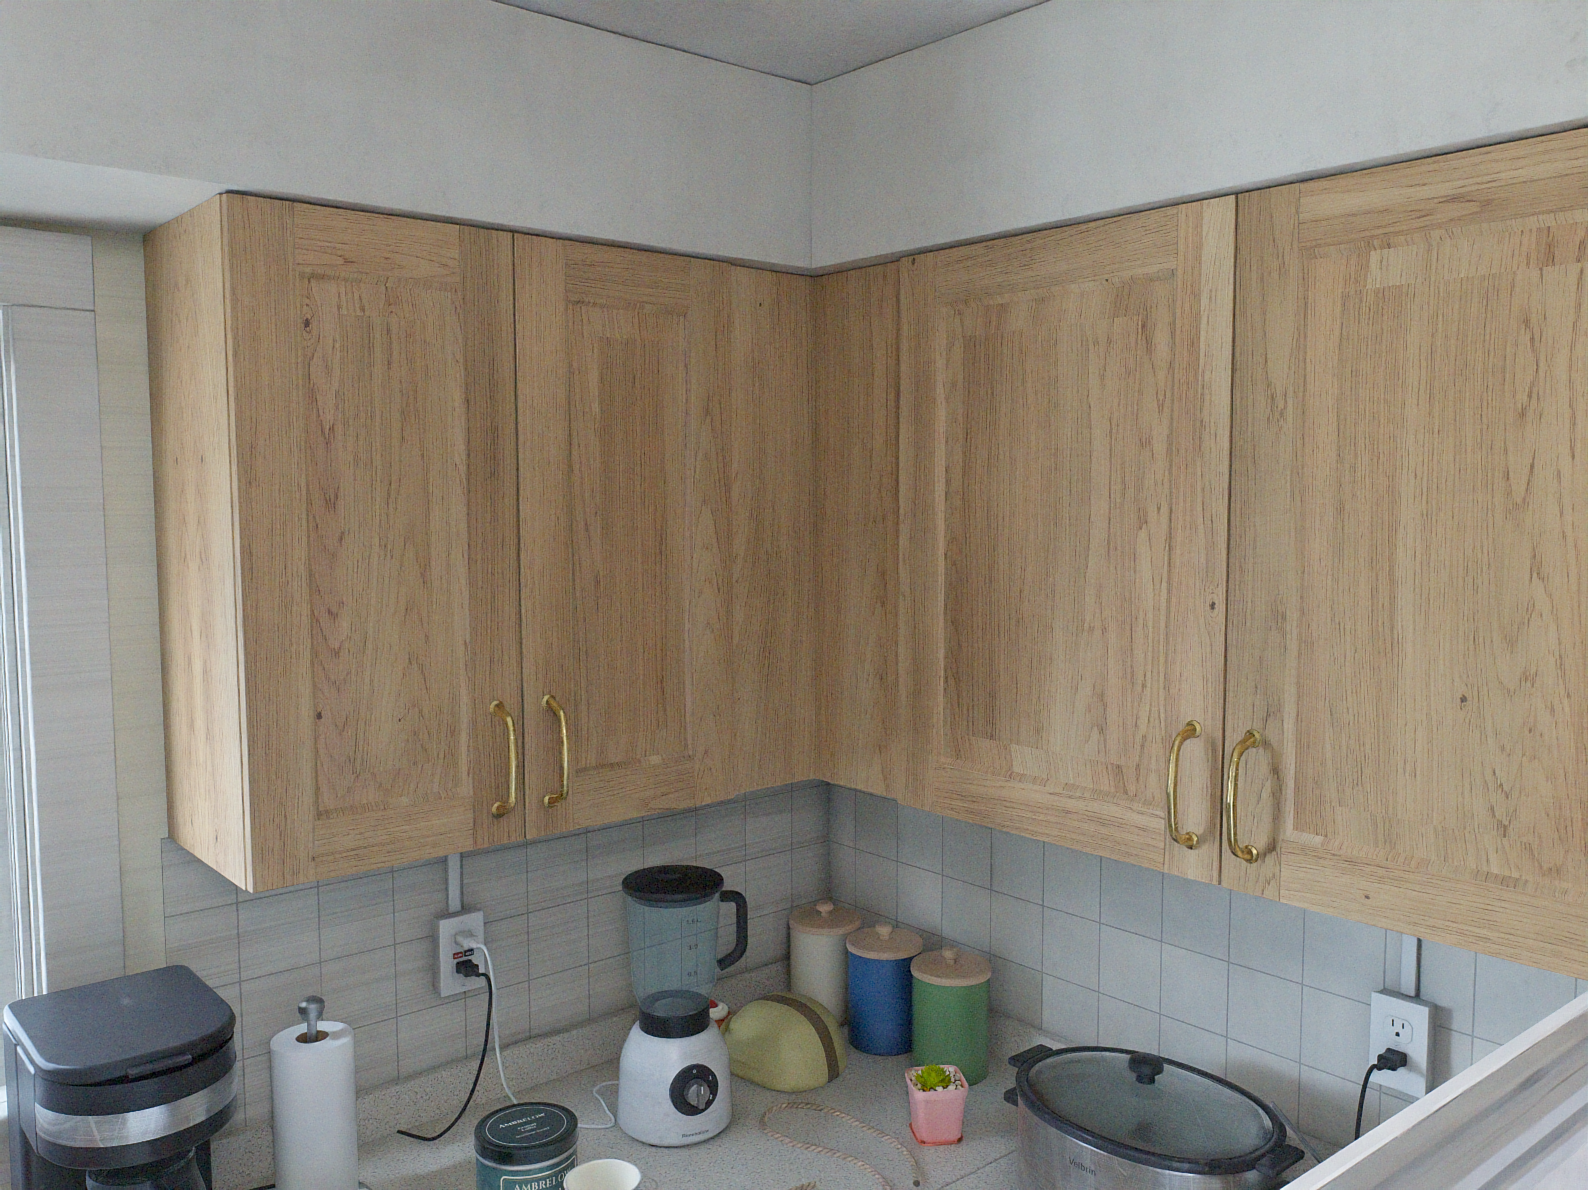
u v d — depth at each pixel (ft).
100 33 4.152
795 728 6.452
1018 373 5.344
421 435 5.018
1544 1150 1.163
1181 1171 4.772
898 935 7.192
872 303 6.063
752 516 6.193
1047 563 5.284
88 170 4.227
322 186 4.637
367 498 4.894
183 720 5.224
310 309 4.733
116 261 5.239
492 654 5.267
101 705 5.248
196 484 4.922
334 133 4.653
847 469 6.254
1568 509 3.816
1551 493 3.849
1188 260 4.716
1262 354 4.517
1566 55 3.685
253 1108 5.788
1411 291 4.125
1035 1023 6.810
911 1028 6.815
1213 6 4.504
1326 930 5.557
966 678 5.653
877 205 5.796
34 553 5.061
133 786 5.399
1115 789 5.118
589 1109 6.413
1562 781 3.869
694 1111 6.014
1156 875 6.192
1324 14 4.208
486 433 5.191
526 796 5.408
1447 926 4.145
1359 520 4.293
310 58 4.583
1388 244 4.180
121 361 5.273
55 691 5.138
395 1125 6.180
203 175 4.377
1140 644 4.973
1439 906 4.160
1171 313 4.811
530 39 5.130
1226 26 4.471
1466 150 4.016
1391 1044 5.275
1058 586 5.248
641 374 5.656
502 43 5.053
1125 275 4.924
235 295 4.539
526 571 5.345
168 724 5.392
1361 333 4.254
